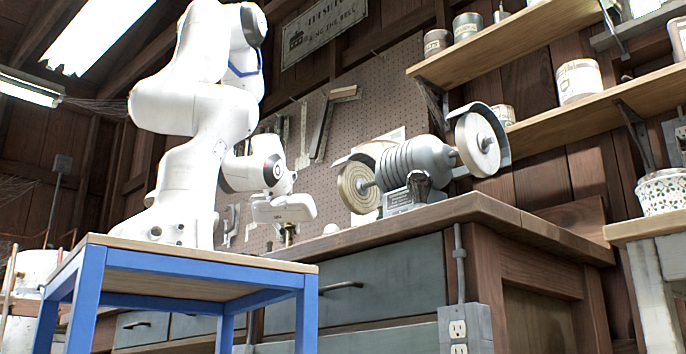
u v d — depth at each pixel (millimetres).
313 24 2756
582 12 1595
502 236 1160
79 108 4094
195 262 851
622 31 1530
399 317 1132
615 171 1497
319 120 2385
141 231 949
